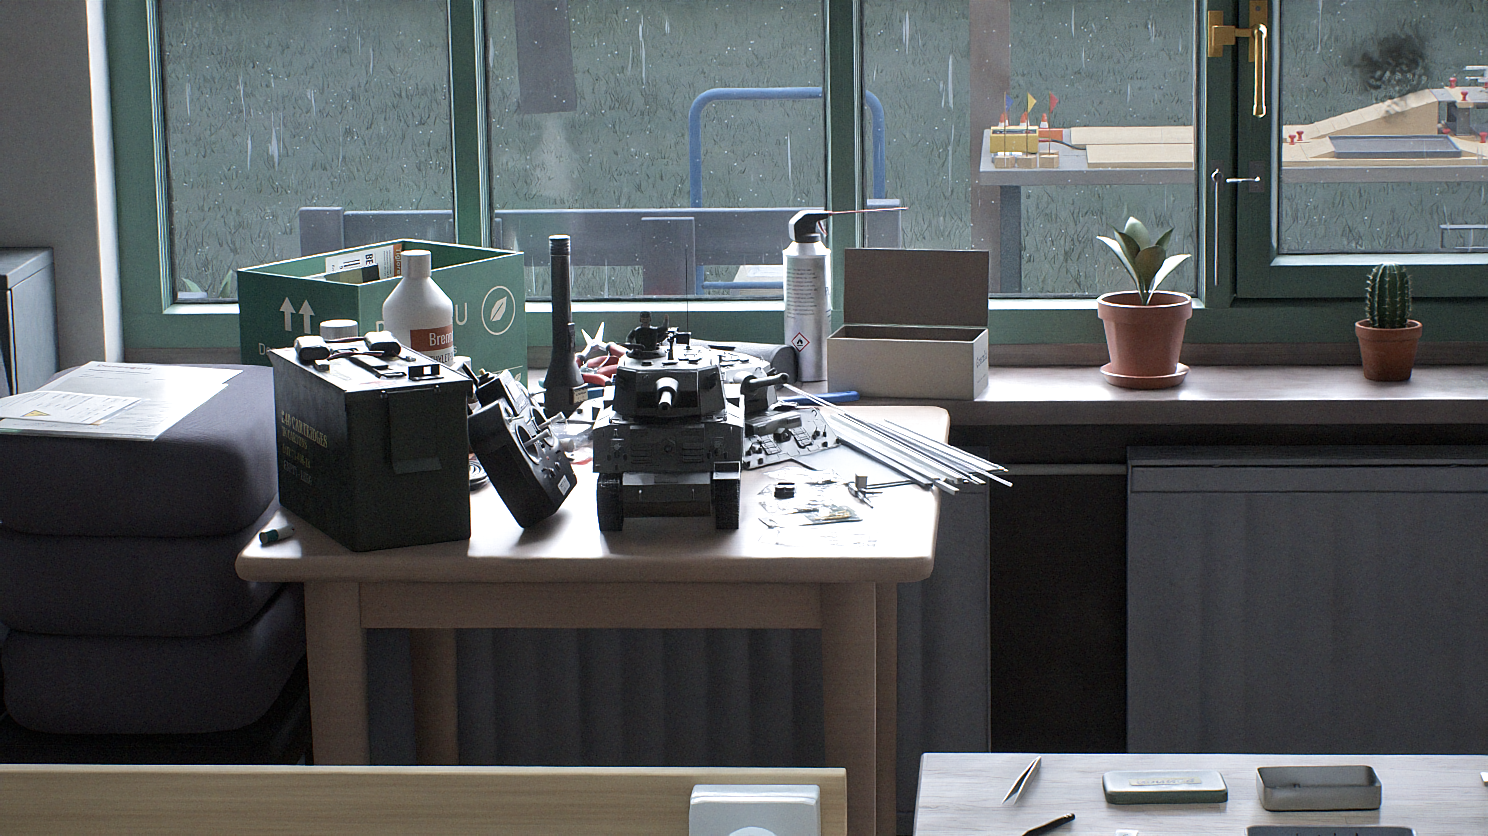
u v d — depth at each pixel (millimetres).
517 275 5087
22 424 4487
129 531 4463
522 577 4213
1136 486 5080
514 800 2529
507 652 5198
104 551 4469
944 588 5130
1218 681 5125
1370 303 5110
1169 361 5098
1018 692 5250
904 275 5145
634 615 4302
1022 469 5157
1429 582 5075
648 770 2524
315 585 4306
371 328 4878
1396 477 5049
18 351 5045
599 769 2528
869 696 4281
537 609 4310
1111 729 5250
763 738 5193
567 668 5195
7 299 5000
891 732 4984
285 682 4708
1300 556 5081
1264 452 5100
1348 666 5107
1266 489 5066
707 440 4306
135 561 4465
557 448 4457
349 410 4208
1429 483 5047
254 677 4526
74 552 4480
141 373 4774
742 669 5178
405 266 4647
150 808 2551
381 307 4888
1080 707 5248
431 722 5032
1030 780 2994
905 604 5139
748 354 5131
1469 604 5080
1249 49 5168
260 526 4581
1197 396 5034
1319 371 5191
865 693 4280
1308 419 5007
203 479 4432
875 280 5156
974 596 5134
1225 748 5144
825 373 5193
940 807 2939
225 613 4485
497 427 4300
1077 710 5249
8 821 2561
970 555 5122
